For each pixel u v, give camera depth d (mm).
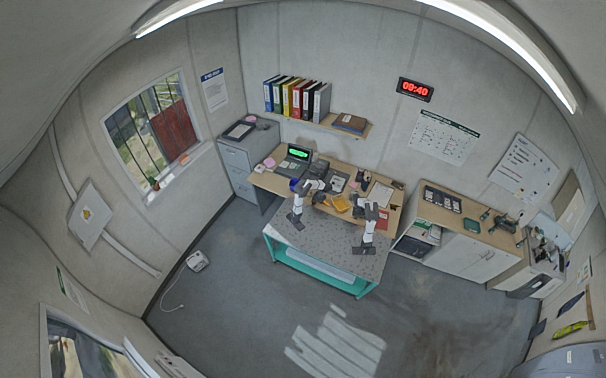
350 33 1293
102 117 742
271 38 1548
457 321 1740
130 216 1257
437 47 1086
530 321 1332
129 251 1277
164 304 1679
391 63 1347
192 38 1175
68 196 521
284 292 1997
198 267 1968
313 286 2064
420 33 1069
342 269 1473
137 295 1384
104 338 347
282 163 2178
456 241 1678
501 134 1251
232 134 2080
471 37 877
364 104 1713
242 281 2029
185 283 1907
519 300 1718
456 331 1656
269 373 1404
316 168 2024
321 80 1708
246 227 2488
